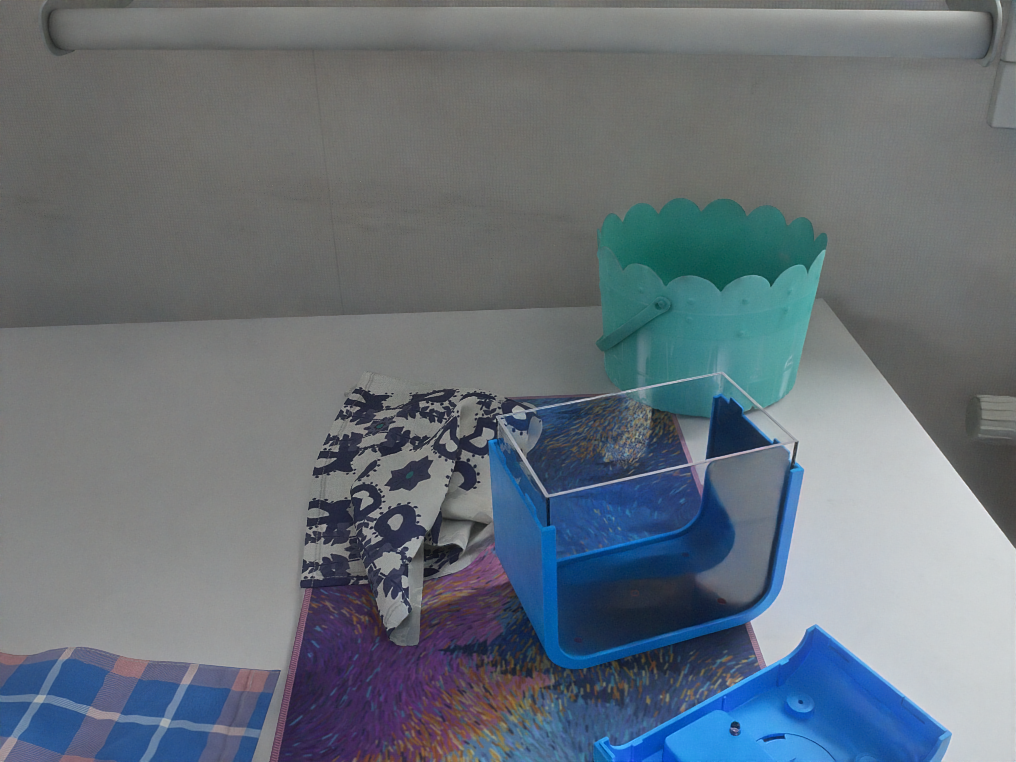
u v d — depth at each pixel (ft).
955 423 3.336
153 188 3.390
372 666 1.786
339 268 3.428
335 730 1.658
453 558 1.996
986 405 2.991
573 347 2.906
